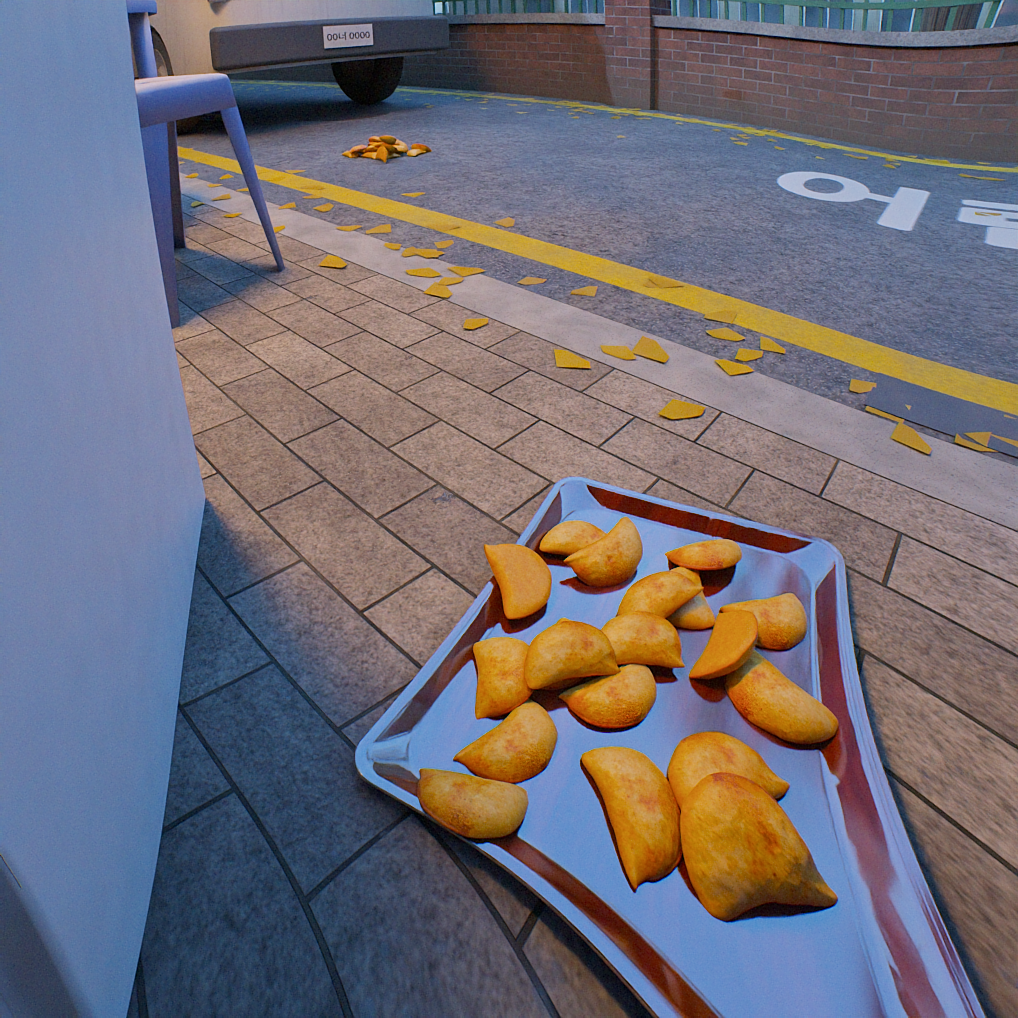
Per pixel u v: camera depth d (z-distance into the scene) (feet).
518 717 1.401
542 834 1.129
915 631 1.459
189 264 5.209
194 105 4.167
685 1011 0.895
